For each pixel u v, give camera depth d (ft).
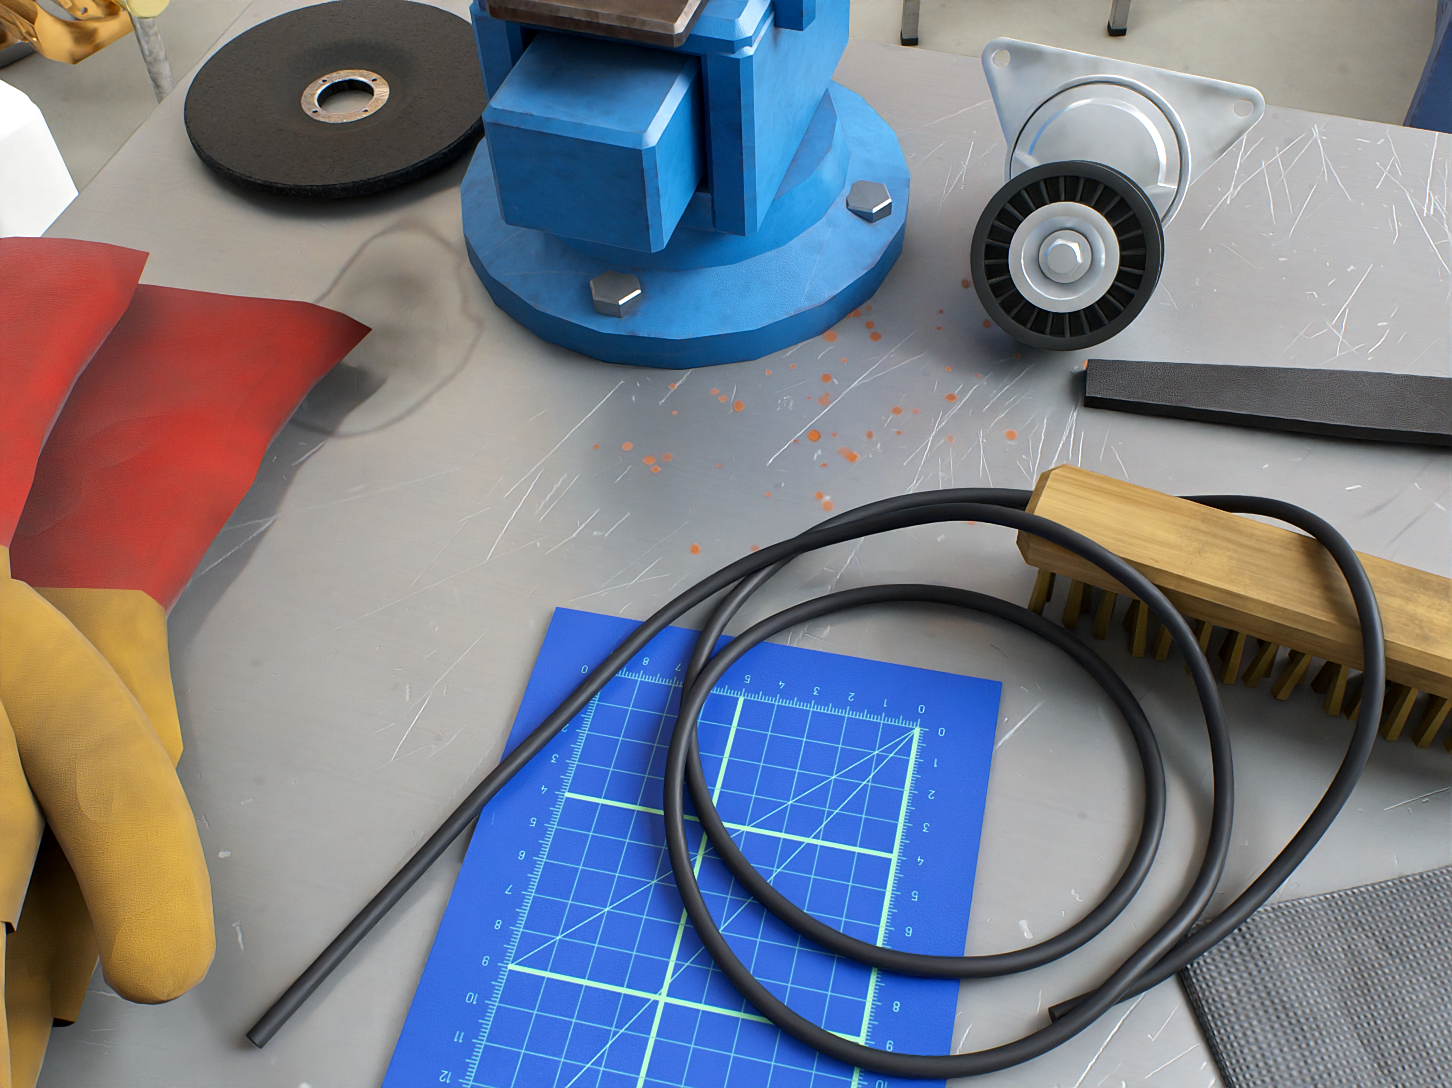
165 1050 1.246
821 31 1.692
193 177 1.943
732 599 1.476
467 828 1.361
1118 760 1.380
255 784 1.396
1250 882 1.303
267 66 2.028
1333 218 1.820
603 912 1.297
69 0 5.860
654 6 1.412
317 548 1.564
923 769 1.371
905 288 1.771
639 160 1.435
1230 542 1.367
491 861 1.329
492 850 1.336
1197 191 1.859
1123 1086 1.201
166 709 1.394
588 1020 1.239
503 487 1.605
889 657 1.457
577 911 1.298
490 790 1.355
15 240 1.617
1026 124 1.689
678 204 1.537
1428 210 1.823
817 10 1.500
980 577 1.512
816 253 1.712
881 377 1.685
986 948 1.275
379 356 1.732
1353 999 1.226
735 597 1.479
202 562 1.557
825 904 1.294
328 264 1.832
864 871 1.311
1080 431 1.626
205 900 1.191
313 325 1.663
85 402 1.587
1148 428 1.625
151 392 1.595
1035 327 1.660
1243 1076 1.196
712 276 1.684
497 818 1.355
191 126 1.953
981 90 1.998
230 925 1.311
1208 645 1.453
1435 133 1.911
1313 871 1.307
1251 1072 1.197
